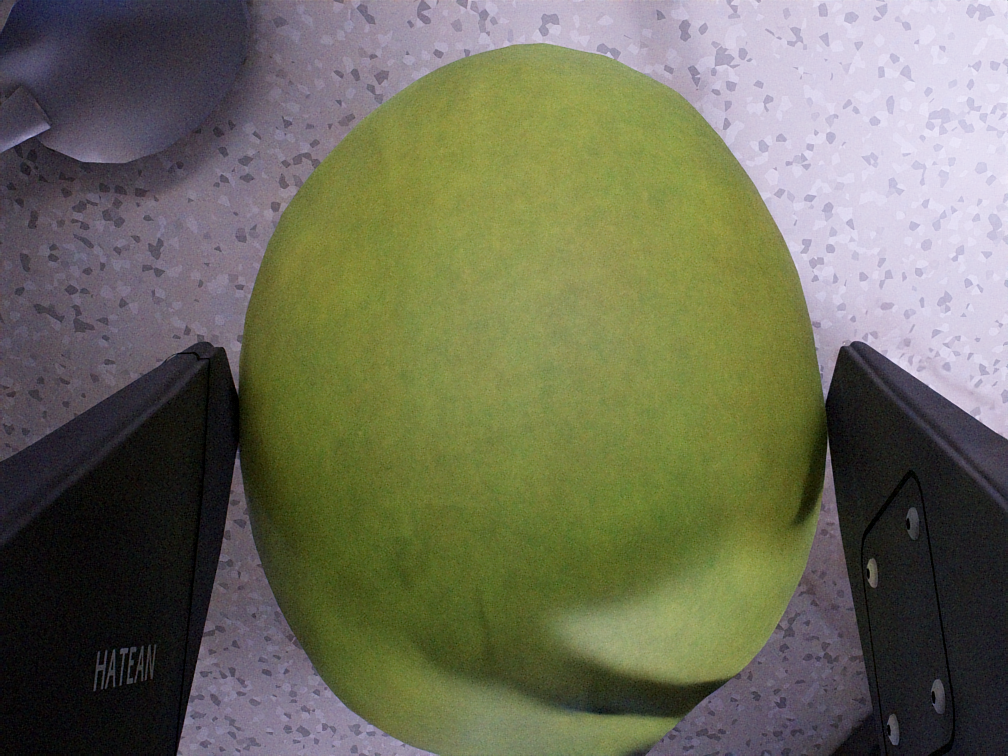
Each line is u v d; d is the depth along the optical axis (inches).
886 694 5.19
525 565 4.86
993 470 4.17
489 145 5.26
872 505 5.30
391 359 4.93
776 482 5.38
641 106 5.64
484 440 4.83
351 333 5.02
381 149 5.42
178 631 4.82
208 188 11.79
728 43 11.58
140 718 4.44
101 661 4.05
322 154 11.74
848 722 15.67
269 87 11.41
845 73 11.81
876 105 11.98
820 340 13.12
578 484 4.87
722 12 11.45
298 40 11.24
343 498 4.94
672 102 5.85
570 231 5.09
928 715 4.68
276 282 5.33
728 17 11.47
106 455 4.01
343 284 5.11
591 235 5.11
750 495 5.25
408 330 4.95
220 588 13.91
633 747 5.76
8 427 12.77
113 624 4.14
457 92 5.53
